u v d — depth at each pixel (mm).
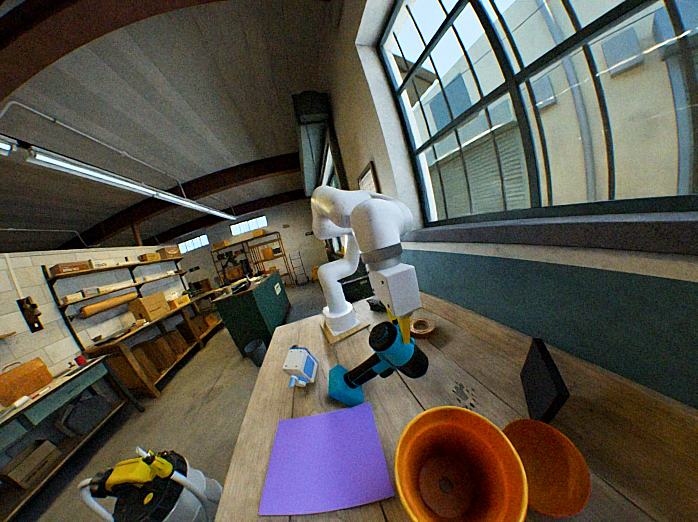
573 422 103
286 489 136
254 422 264
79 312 667
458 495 98
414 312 609
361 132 703
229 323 1590
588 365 124
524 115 192
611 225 87
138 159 929
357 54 444
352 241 529
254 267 4697
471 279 387
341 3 323
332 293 563
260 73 802
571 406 123
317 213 404
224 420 855
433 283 560
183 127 946
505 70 172
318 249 5283
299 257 5137
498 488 70
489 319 340
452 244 425
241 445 208
